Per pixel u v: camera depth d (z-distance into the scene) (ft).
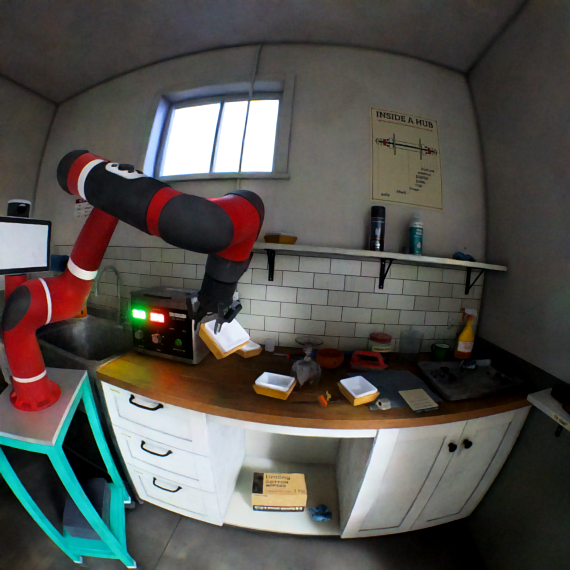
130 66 3.793
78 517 1.349
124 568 1.274
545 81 1.533
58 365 2.509
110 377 2.338
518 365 2.603
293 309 4.095
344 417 2.219
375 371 3.214
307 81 3.803
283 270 4.073
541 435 1.714
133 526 2.163
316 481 3.740
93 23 2.029
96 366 2.449
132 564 1.295
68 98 4.119
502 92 2.582
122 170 1.137
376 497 2.334
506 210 3.146
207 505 2.495
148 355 3.140
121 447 2.519
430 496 2.279
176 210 1.080
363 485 2.298
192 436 2.382
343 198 3.940
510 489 1.788
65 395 1.759
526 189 2.585
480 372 2.984
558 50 0.999
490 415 2.066
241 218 1.292
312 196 3.971
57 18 1.390
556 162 1.852
